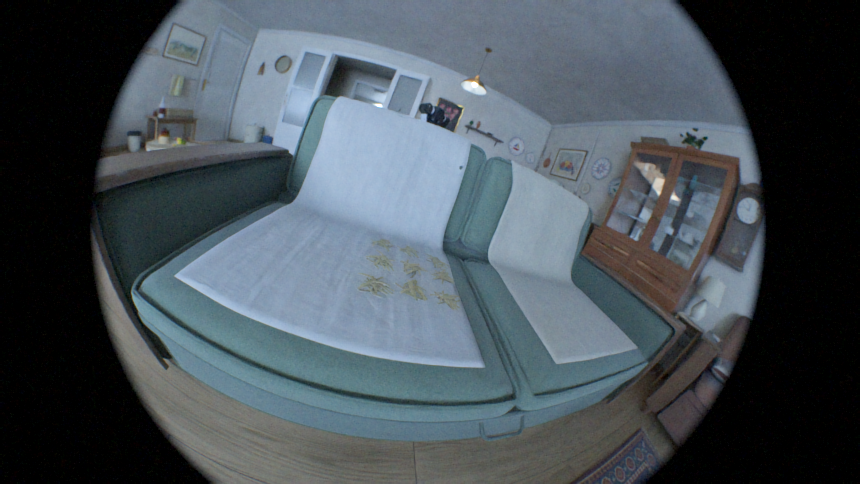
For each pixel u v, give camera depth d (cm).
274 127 297.9
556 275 95.0
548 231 92.2
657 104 114.4
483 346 38.7
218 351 17.2
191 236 31.1
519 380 34.0
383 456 35.4
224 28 143.6
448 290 52.8
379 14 174.7
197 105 178.5
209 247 30.3
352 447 35.1
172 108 131.5
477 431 37.7
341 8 165.4
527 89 257.7
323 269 41.0
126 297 13.1
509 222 88.3
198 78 155.0
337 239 54.6
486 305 57.2
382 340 31.0
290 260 38.6
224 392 26.0
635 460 27.7
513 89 279.4
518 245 90.5
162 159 19.5
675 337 40.7
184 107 155.4
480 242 92.2
